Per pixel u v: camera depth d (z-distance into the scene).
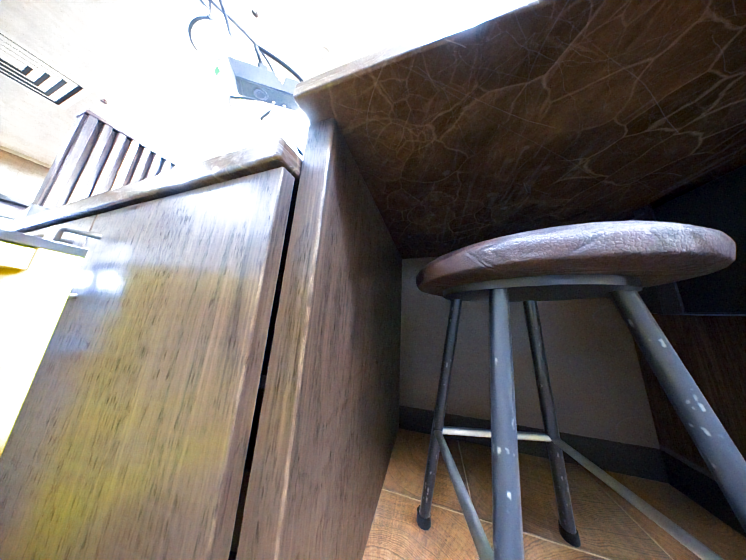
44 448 0.204
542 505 0.385
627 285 0.181
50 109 1.494
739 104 0.200
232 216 0.201
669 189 0.330
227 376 0.154
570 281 0.184
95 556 0.151
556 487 0.335
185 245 0.214
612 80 0.183
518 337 0.596
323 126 0.223
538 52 0.165
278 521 0.137
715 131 0.229
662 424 0.455
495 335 0.204
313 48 1.111
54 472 0.190
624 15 0.144
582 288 0.205
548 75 0.180
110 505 0.159
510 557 0.141
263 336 0.169
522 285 0.202
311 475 0.171
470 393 0.599
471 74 0.181
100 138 1.109
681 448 0.421
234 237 0.192
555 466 0.334
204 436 0.147
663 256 0.139
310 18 0.998
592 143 0.248
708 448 0.162
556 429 0.335
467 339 0.637
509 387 0.181
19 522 0.188
